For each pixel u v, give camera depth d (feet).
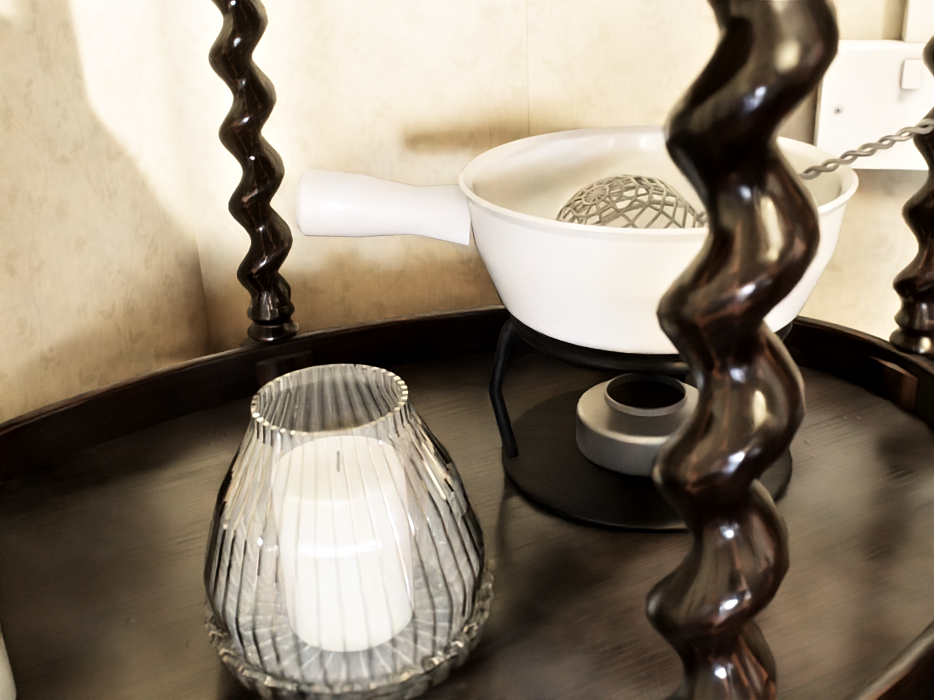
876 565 1.749
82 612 1.715
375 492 1.479
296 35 2.907
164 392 2.278
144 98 2.904
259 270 2.304
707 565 0.977
